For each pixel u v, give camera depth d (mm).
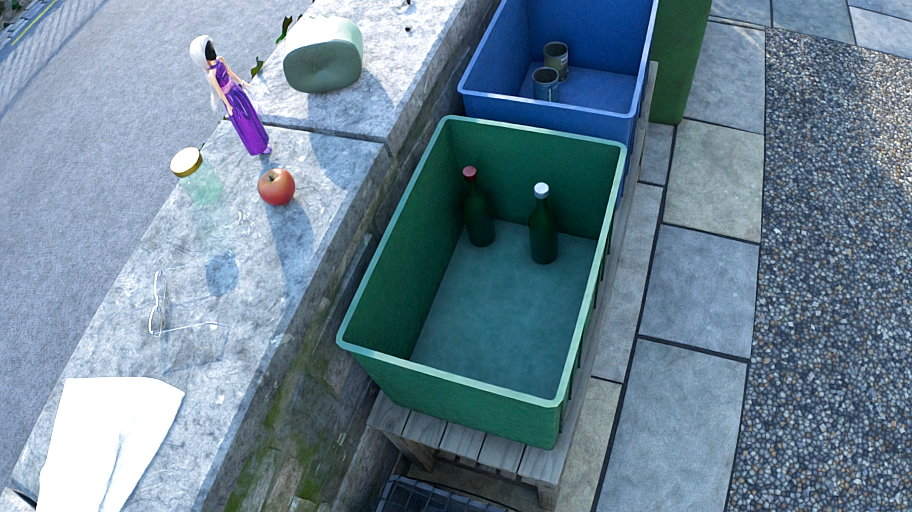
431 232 1280
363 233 1142
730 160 2120
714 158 2136
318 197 1038
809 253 1867
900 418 1515
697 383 1697
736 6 2626
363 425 1342
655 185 2116
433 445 1205
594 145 1140
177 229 1054
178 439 827
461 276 1408
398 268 1152
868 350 1647
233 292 956
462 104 1513
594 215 1327
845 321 1711
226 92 973
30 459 837
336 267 1031
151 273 1006
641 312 1859
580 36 1643
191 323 936
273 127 1173
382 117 1125
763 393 1647
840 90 2243
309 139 1124
